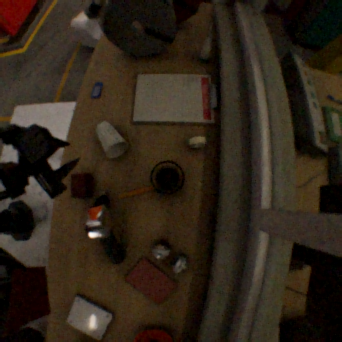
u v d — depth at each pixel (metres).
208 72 0.587
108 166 0.530
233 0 0.555
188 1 0.500
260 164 0.385
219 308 0.356
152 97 0.568
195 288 0.436
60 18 2.015
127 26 0.478
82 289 0.449
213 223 0.476
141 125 0.554
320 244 0.166
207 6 0.686
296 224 0.230
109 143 0.467
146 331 0.383
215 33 0.634
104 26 0.472
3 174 0.210
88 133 0.560
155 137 0.542
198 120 0.540
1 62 1.915
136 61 0.616
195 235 0.471
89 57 1.738
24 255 0.609
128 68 0.610
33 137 0.208
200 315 0.413
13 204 0.655
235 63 0.509
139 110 0.560
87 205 0.507
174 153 0.527
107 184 0.518
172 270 0.453
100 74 0.613
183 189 0.502
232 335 0.313
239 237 0.397
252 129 0.444
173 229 0.479
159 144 0.536
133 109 0.564
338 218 0.147
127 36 0.521
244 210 0.410
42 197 0.664
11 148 0.728
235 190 0.423
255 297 0.312
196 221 0.480
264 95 0.420
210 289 0.379
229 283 0.371
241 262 0.382
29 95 1.688
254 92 0.435
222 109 0.491
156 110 0.556
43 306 0.230
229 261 0.385
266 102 0.415
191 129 0.541
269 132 0.397
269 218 0.318
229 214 0.411
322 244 0.163
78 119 0.574
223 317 0.348
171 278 0.447
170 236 0.475
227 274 0.377
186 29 0.646
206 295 0.428
